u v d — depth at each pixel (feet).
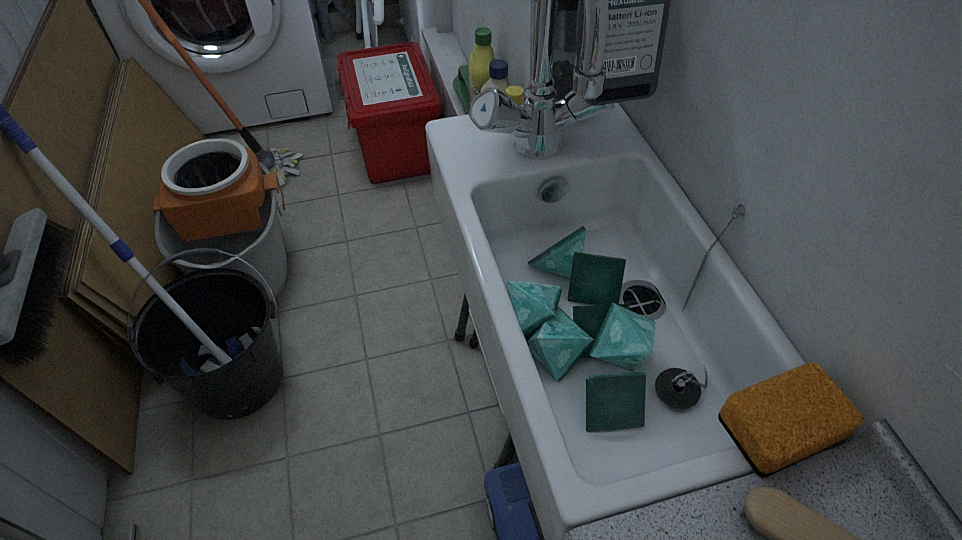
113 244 4.041
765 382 1.572
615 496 1.490
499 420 4.527
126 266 4.496
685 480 1.514
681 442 1.936
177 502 4.132
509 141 2.414
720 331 2.040
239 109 6.664
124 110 5.350
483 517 4.062
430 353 4.918
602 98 1.993
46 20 4.623
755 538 1.419
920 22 1.179
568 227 2.548
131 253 4.108
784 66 1.584
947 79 1.150
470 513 4.080
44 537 3.369
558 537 1.583
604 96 1.990
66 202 4.272
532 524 3.604
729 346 2.003
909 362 1.382
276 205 4.899
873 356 1.489
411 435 4.455
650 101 2.336
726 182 1.957
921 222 1.276
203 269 4.425
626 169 2.408
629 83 1.983
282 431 4.479
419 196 6.142
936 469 1.363
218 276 4.472
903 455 1.425
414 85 5.874
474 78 4.206
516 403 1.753
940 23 1.138
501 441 4.417
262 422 4.527
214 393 4.124
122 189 4.843
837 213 1.511
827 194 1.531
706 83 1.948
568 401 2.037
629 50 1.901
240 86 6.468
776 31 1.584
